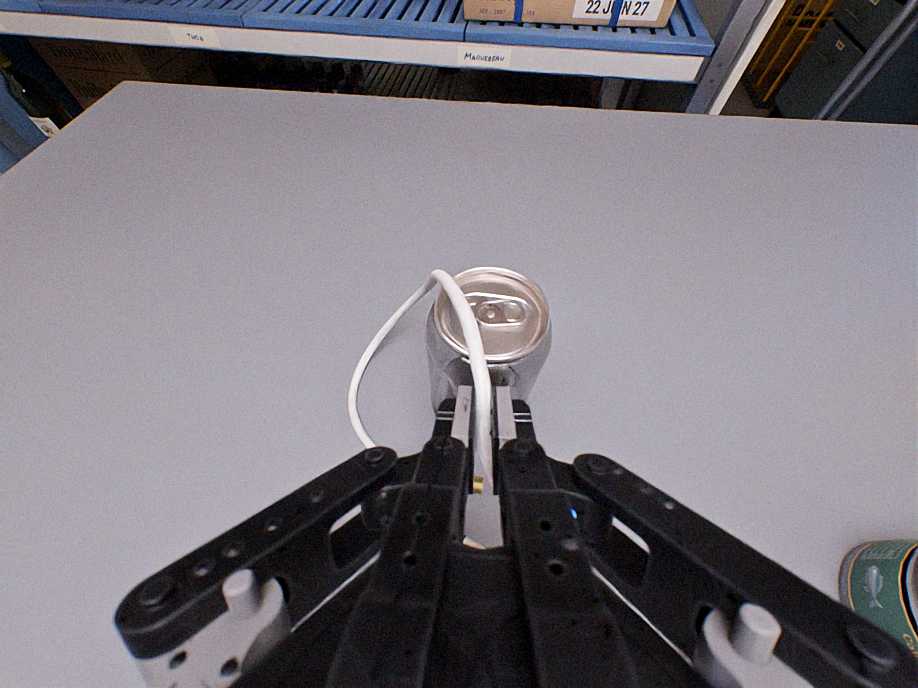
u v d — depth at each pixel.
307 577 0.080
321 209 0.386
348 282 0.332
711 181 0.407
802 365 0.285
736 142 0.448
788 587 0.062
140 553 0.220
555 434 0.257
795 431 0.257
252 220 0.377
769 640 0.055
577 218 0.376
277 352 0.293
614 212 0.381
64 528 0.227
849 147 0.440
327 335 0.302
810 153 0.434
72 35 0.648
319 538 0.080
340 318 0.311
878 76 1.599
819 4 2.093
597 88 0.978
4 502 0.235
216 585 0.064
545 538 0.066
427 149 0.444
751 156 0.432
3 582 0.213
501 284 0.179
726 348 0.293
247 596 0.064
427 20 0.571
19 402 0.272
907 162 0.423
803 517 0.228
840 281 0.330
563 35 0.537
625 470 0.090
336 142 0.452
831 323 0.306
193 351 0.294
